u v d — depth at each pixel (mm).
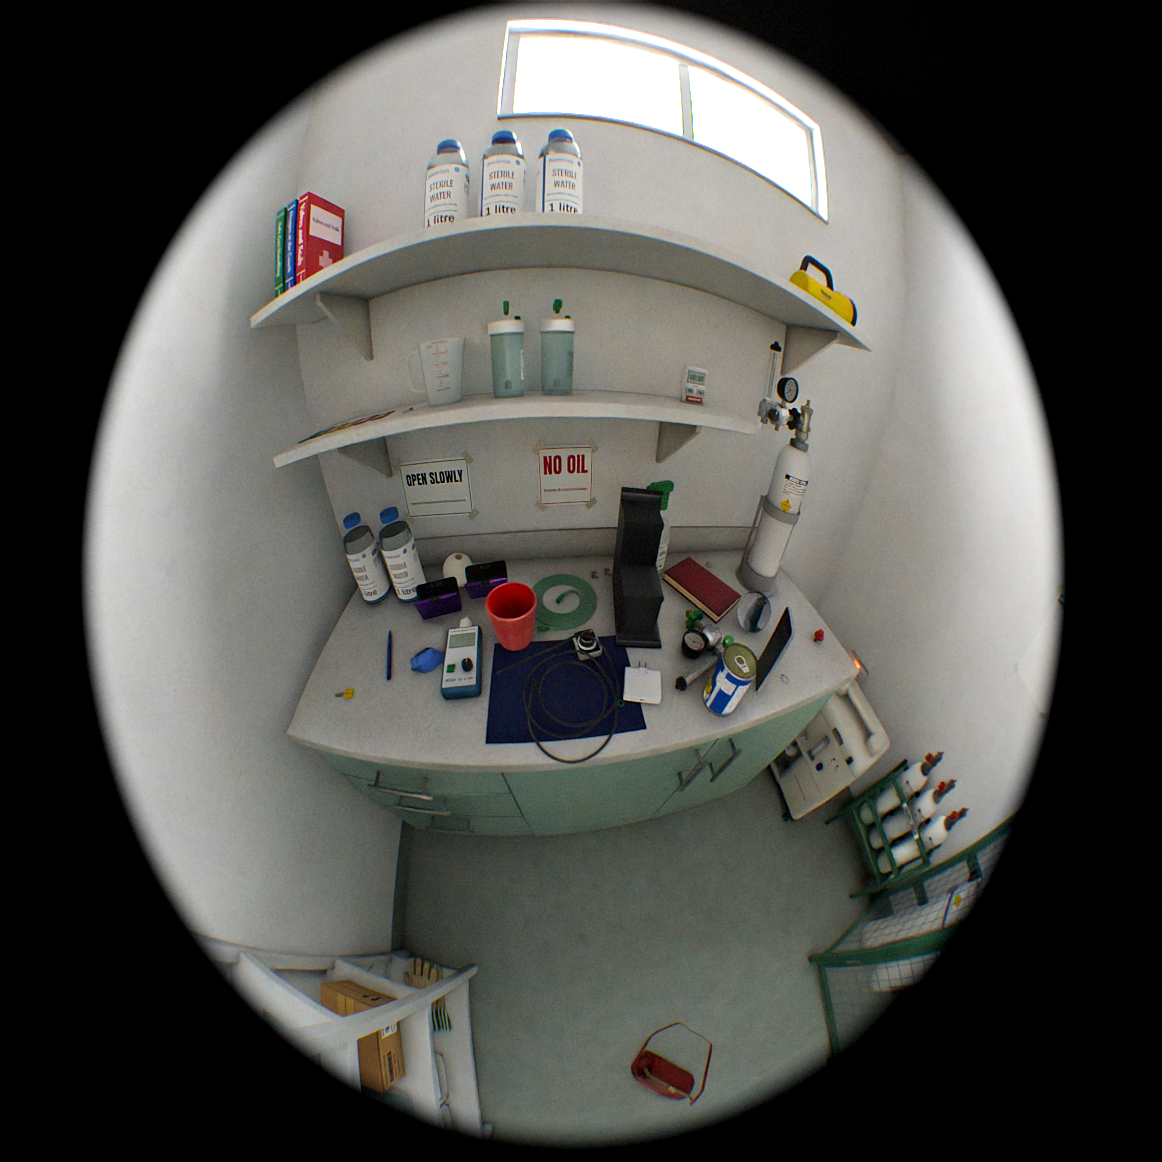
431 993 263
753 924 592
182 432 149
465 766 420
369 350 482
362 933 387
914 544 623
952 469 390
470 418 429
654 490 658
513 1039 318
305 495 558
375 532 755
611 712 501
